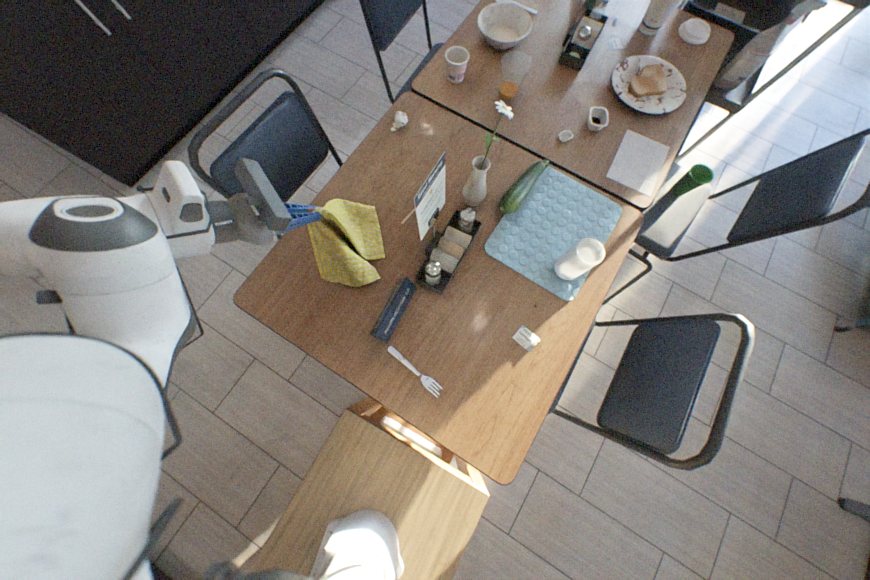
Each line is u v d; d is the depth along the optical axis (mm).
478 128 810
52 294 273
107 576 110
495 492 1251
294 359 1373
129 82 1291
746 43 1129
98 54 1172
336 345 657
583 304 691
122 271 283
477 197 703
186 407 1313
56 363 142
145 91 1352
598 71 869
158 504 1218
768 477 1284
